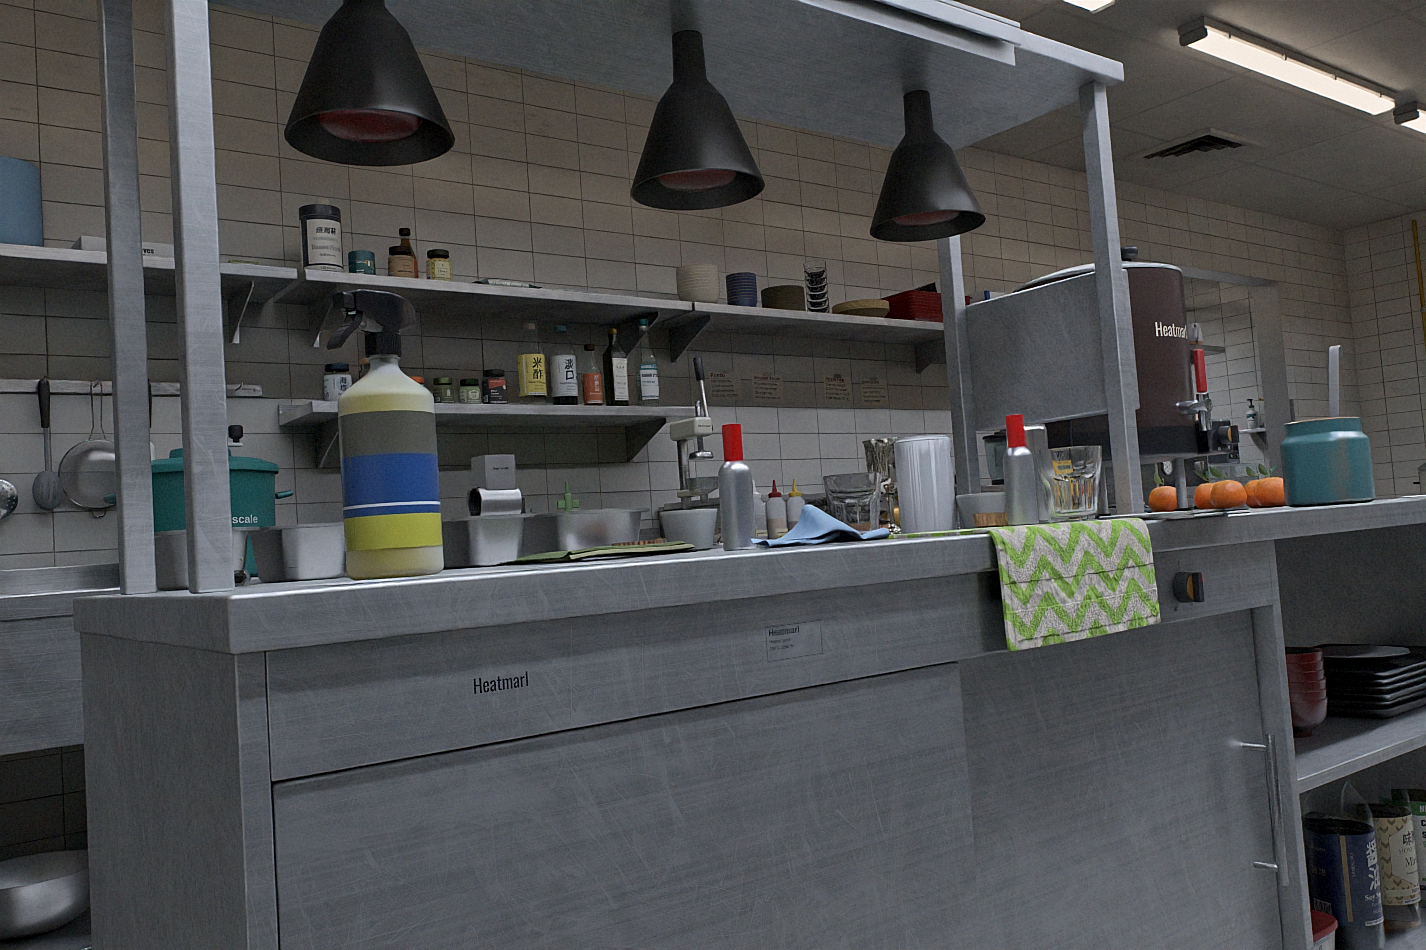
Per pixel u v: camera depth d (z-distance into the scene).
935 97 1.773
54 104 2.974
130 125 1.214
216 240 0.959
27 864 2.536
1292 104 4.925
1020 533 1.263
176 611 0.895
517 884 0.892
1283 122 5.152
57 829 2.837
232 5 1.331
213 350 0.950
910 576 1.162
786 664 1.067
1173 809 1.470
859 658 1.123
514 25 1.432
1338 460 1.849
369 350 1.056
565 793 0.924
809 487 4.418
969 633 1.221
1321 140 5.450
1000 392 1.942
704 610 1.017
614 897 0.942
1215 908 1.507
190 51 0.960
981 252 5.158
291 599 0.795
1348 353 7.222
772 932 1.035
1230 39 4.073
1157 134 5.195
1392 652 2.239
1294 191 6.319
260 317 3.239
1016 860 1.282
